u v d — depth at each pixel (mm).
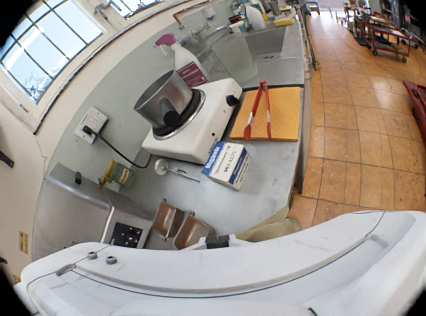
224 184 269
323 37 1727
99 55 348
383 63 853
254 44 778
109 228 230
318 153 1022
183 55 437
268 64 432
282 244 61
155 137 389
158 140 378
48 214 124
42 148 247
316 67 1460
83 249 53
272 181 244
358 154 819
